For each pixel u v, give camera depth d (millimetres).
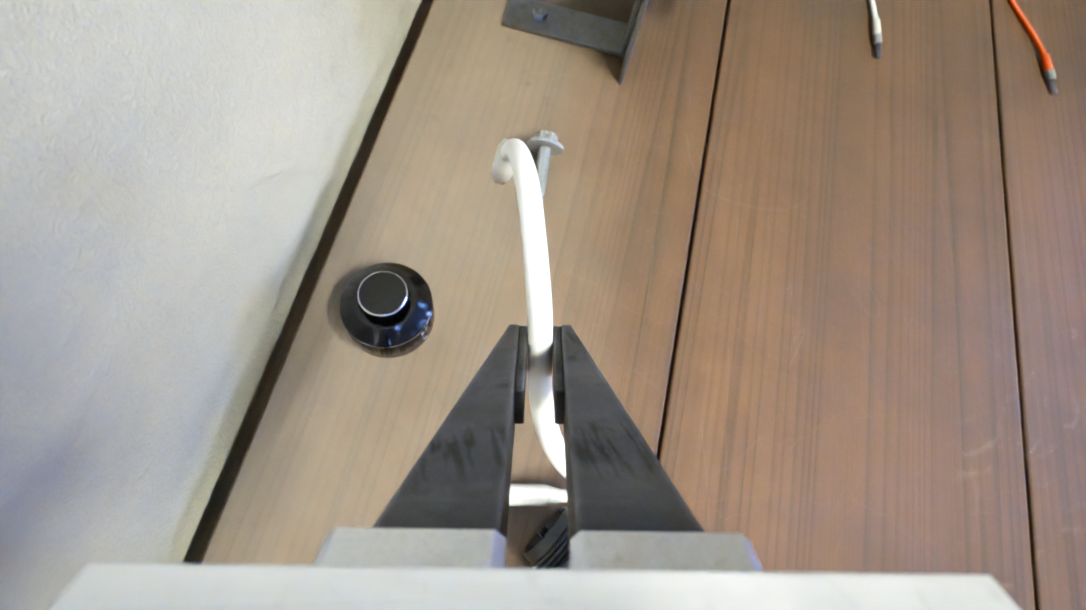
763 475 340
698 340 366
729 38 459
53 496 216
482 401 117
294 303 388
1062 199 434
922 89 460
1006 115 458
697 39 455
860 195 417
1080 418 372
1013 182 435
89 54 183
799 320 377
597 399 118
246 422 362
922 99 456
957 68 471
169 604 56
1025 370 380
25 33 161
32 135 170
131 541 272
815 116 439
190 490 314
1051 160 446
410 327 325
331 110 368
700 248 389
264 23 272
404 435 328
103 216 205
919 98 456
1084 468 360
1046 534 343
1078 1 515
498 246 376
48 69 170
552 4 449
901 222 413
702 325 370
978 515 343
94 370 220
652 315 369
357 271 360
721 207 402
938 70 469
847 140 434
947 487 348
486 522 85
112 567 60
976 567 333
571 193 395
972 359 380
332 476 317
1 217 167
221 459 341
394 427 329
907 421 360
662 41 451
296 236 365
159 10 206
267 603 56
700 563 75
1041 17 503
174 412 280
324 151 374
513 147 164
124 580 58
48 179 179
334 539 78
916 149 437
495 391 121
